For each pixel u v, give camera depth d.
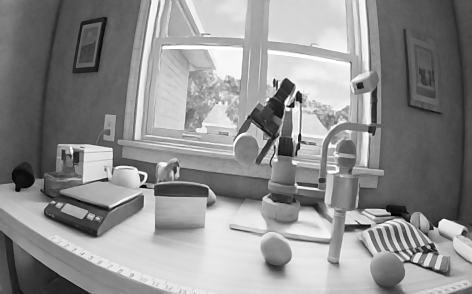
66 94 1.074
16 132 0.888
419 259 0.361
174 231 0.513
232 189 0.959
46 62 1.078
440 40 0.845
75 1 1.089
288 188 0.656
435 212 0.838
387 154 0.883
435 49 0.838
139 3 1.029
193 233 0.521
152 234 0.472
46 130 1.091
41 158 1.094
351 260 0.418
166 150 0.952
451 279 0.267
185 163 0.970
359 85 0.615
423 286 0.276
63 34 1.092
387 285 0.292
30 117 0.993
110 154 0.877
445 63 0.841
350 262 0.410
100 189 0.554
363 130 0.643
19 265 0.627
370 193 0.890
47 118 1.092
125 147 1.004
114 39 1.041
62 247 0.311
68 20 1.091
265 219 0.650
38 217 0.377
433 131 0.850
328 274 0.368
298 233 0.548
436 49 0.835
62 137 1.071
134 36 1.026
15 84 0.850
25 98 0.939
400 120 0.877
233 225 0.587
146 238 0.445
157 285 0.296
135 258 0.356
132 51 1.009
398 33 0.881
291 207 0.641
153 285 0.294
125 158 1.017
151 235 0.466
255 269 0.386
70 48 1.080
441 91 0.827
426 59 0.848
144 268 0.333
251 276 0.361
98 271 0.299
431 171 0.848
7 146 0.824
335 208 0.398
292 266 0.402
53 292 0.598
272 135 0.465
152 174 0.999
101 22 1.040
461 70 0.824
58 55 1.092
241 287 0.326
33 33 0.926
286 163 0.667
